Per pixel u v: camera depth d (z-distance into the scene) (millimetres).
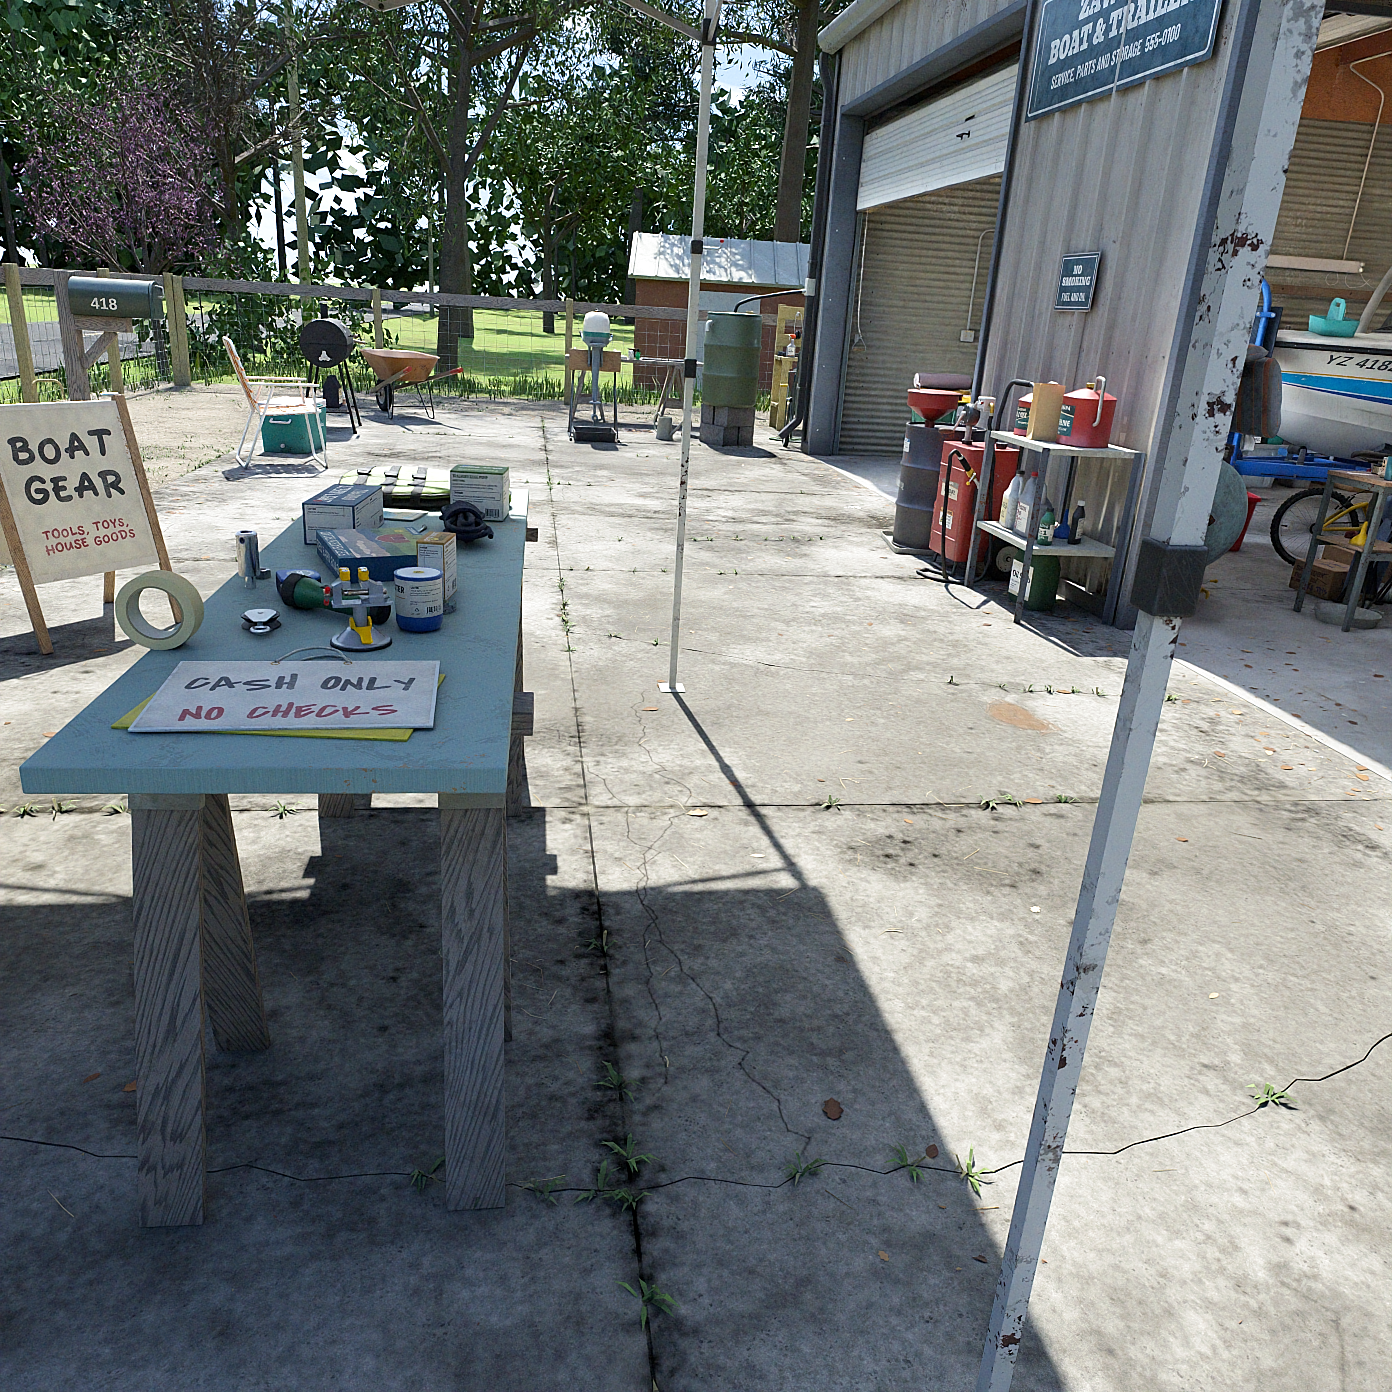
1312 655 4881
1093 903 988
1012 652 4637
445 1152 1622
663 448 10549
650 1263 1568
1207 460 850
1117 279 5171
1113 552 5060
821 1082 1961
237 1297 1475
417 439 10072
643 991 2189
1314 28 749
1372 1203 1764
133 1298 1464
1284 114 767
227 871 1715
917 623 4990
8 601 4454
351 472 2883
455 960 1589
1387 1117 1965
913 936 2446
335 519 2286
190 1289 1483
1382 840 3077
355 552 2046
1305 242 10878
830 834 2903
